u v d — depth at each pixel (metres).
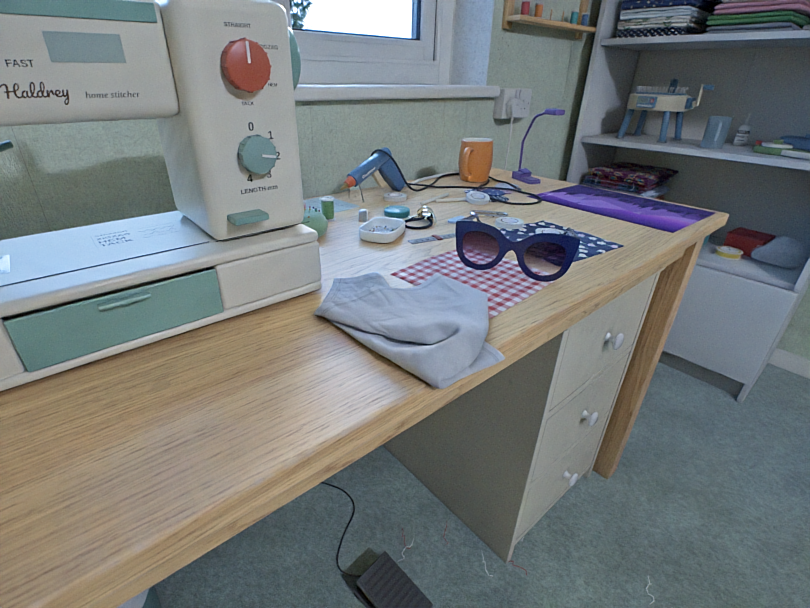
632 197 0.909
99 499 0.246
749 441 1.261
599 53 1.454
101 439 0.287
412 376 0.353
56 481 0.256
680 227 0.724
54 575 0.207
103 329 0.350
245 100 0.376
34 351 0.323
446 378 0.337
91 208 0.740
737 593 0.879
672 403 1.411
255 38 0.362
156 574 0.279
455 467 0.977
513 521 0.871
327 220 0.727
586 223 0.739
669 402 1.416
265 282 0.436
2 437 0.287
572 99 1.570
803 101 1.323
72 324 0.333
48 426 0.297
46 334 0.324
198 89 0.350
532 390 0.725
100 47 0.317
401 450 1.156
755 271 1.314
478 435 0.876
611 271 0.553
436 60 1.289
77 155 0.700
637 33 1.379
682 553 0.957
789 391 1.470
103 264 0.369
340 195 0.896
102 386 0.336
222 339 0.399
